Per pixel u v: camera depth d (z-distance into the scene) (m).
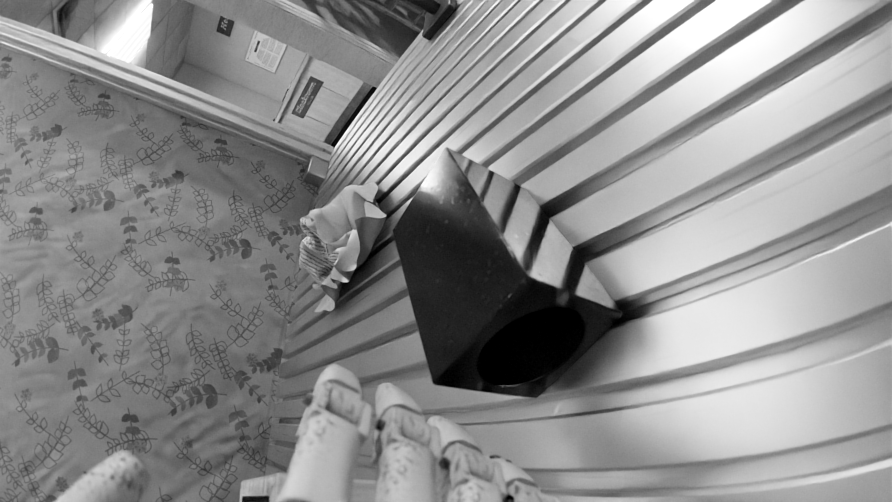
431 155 0.346
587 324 0.142
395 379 0.299
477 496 0.085
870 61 0.081
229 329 0.558
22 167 0.409
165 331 0.496
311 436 0.075
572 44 0.226
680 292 0.140
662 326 0.131
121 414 0.414
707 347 0.114
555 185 0.203
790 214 0.102
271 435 0.524
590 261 0.169
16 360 0.338
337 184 0.619
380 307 0.350
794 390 0.086
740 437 0.095
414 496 0.074
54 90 0.468
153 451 0.422
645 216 0.153
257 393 0.547
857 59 0.086
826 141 0.103
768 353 0.102
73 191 0.461
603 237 0.168
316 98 4.386
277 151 0.714
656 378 0.128
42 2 1.123
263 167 0.693
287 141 0.699
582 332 0.148
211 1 1.699
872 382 0.068
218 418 0.497
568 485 0.150
